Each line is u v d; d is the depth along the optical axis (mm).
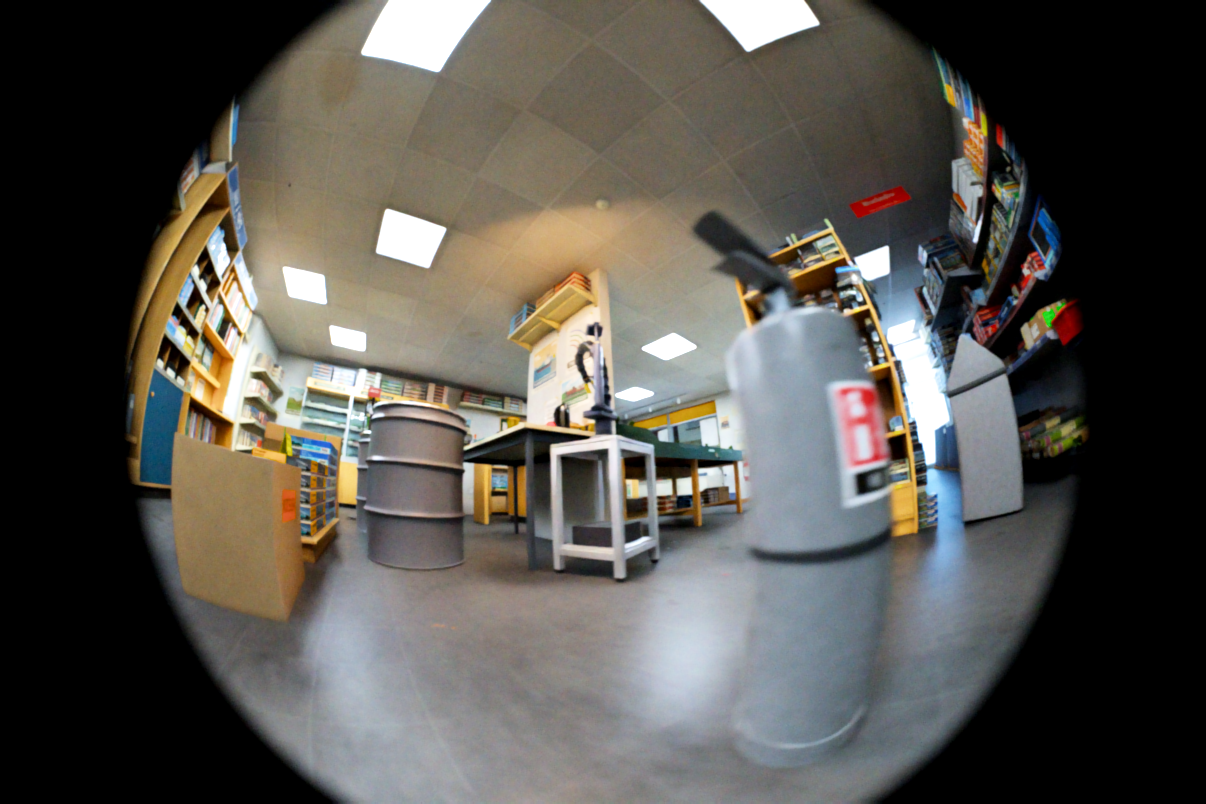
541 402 2996
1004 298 706
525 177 1662
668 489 6256
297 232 1384
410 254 2160
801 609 219
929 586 382
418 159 1300
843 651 172
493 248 2310
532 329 3045
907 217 1458
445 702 302
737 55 731
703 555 1582
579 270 2716
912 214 1396
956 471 1769
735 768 155
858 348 272
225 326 1091
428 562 1217
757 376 323
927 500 851
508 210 1934
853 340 272
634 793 140
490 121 1181
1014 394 862
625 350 4424
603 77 980
